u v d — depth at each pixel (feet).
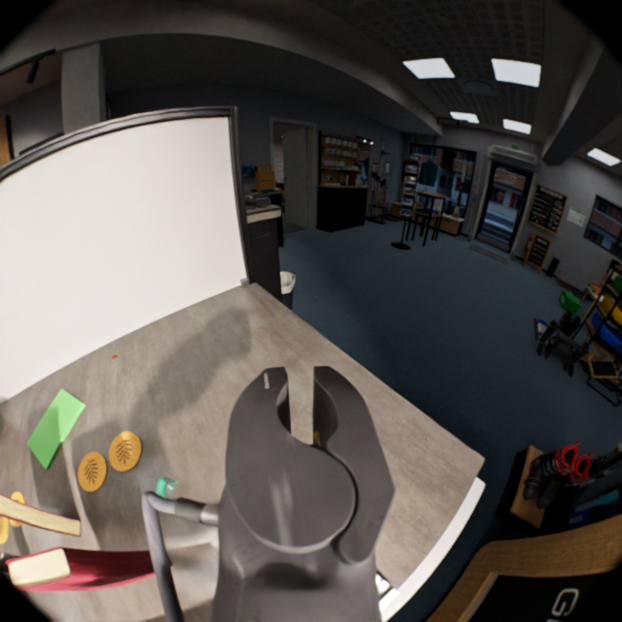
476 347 4.829
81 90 1.370
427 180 14.474
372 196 15.300
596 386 2.645
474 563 0.939
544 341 4.258
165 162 1.498
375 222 15.732
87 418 1.097
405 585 0.436
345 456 0.234
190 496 0.859
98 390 1.347
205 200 1.991
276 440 0.259
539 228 9.454
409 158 8.295
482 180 11.612
